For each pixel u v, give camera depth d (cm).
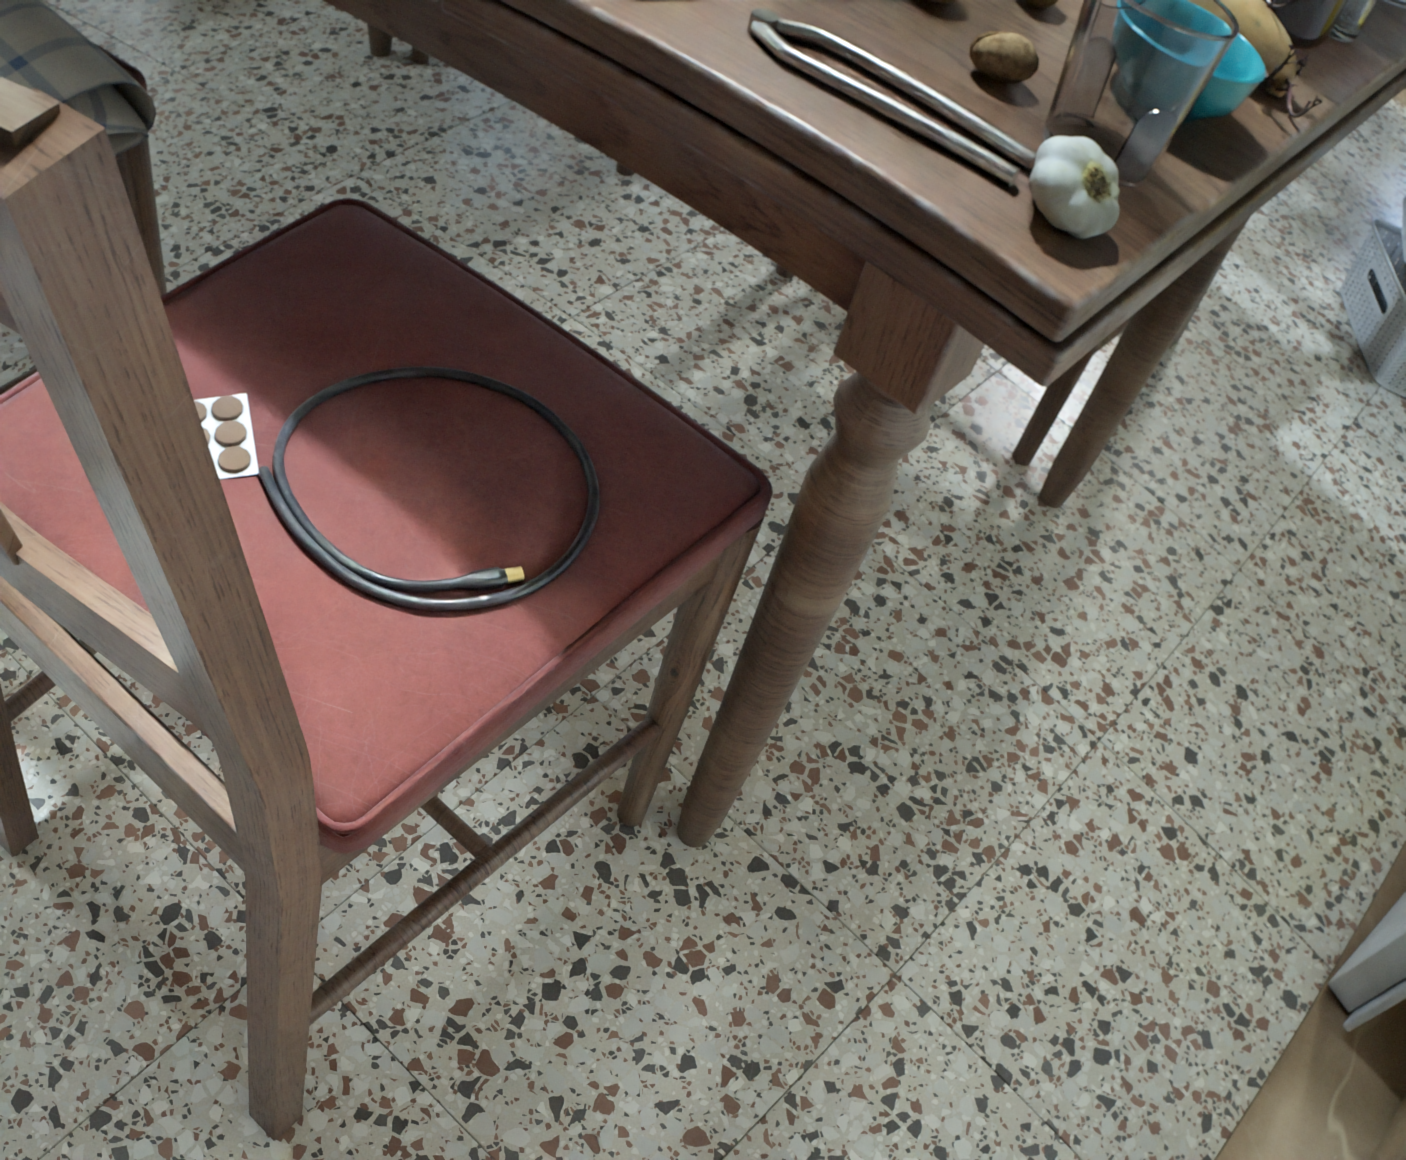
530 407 84.2
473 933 120.6
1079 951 121.7
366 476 82.0
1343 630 139.2
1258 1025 119.3
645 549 80.7
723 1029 117.9
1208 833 127.3
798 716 130.3
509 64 73.7
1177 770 130.0
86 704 82.4
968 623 135.8
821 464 78.3
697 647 97.6
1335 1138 115.0
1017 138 54.2
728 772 110.3
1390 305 151.5
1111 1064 117.4
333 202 93.6
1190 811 128.2
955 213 51.2
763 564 137.4
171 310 88.0
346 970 99.8
